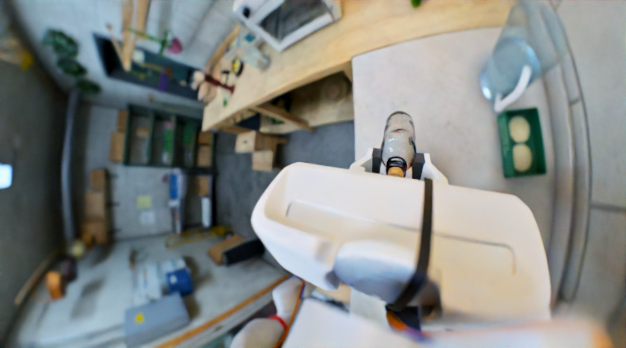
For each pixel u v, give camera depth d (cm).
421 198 8.8
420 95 38.8
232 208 269.3
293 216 10.5
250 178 235.7
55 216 72.6
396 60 42.5
